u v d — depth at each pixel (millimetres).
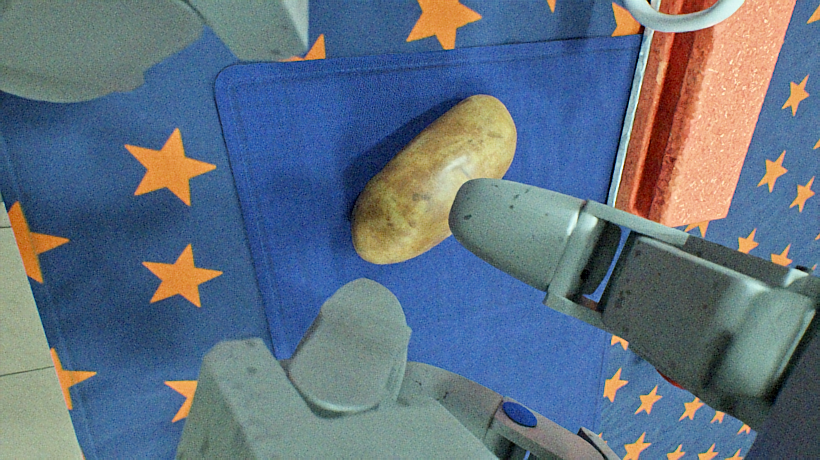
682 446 504
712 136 265
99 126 183
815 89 368
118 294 209
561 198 101
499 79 245
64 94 56
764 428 54
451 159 192
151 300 216
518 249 101
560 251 96
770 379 74
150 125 190
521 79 250
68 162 184
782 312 70
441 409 54
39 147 178
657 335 77
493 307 305
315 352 52
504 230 103
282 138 210
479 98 216
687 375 71
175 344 228
